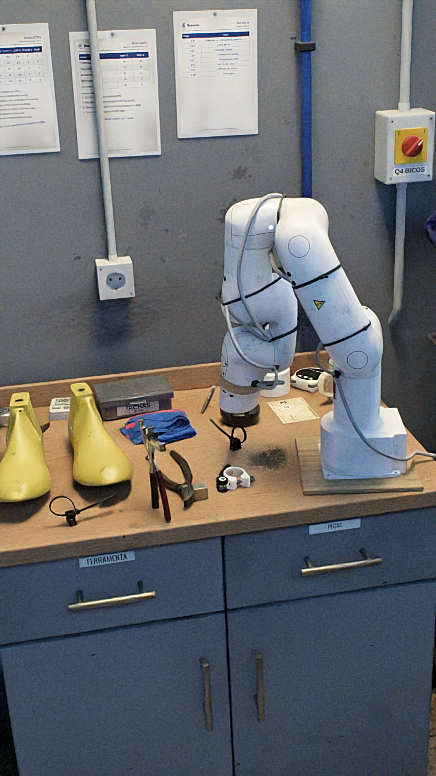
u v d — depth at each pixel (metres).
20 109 1.845
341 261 2.088
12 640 1.625
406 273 2.127
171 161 1.938
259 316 1.615
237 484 1.689
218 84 1.896
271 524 1.604
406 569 1.725
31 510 1.639
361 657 1.782
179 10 1.835
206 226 2.002
